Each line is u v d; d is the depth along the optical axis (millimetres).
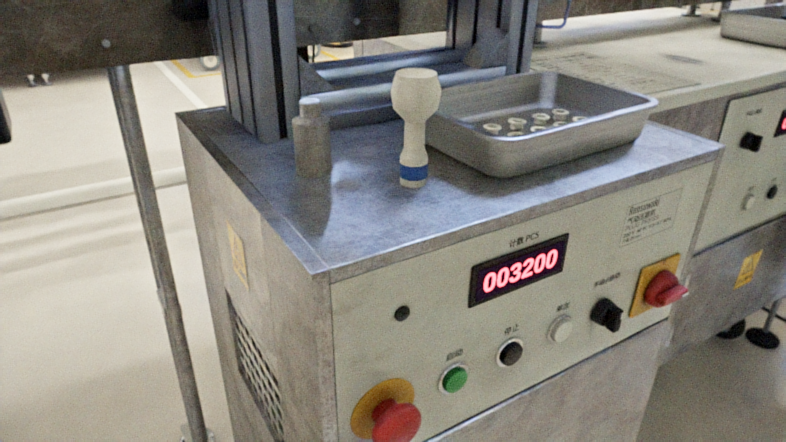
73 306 1407
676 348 1038
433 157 504
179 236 1714
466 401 486
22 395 1148
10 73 569
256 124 532
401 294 388
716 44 966
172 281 763
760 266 1079
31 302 1419
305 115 443
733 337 1289
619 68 797
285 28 492
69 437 1059
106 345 1283
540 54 879
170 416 1106
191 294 1457
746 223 969
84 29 586
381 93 571
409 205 421
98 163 2195
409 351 418
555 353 532
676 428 1096
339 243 371
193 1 591
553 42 963
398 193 438
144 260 1595
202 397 1150
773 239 1058
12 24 553
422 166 441
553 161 480
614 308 523
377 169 479
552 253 458
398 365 418
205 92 3065
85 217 1811
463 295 424
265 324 478
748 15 961
